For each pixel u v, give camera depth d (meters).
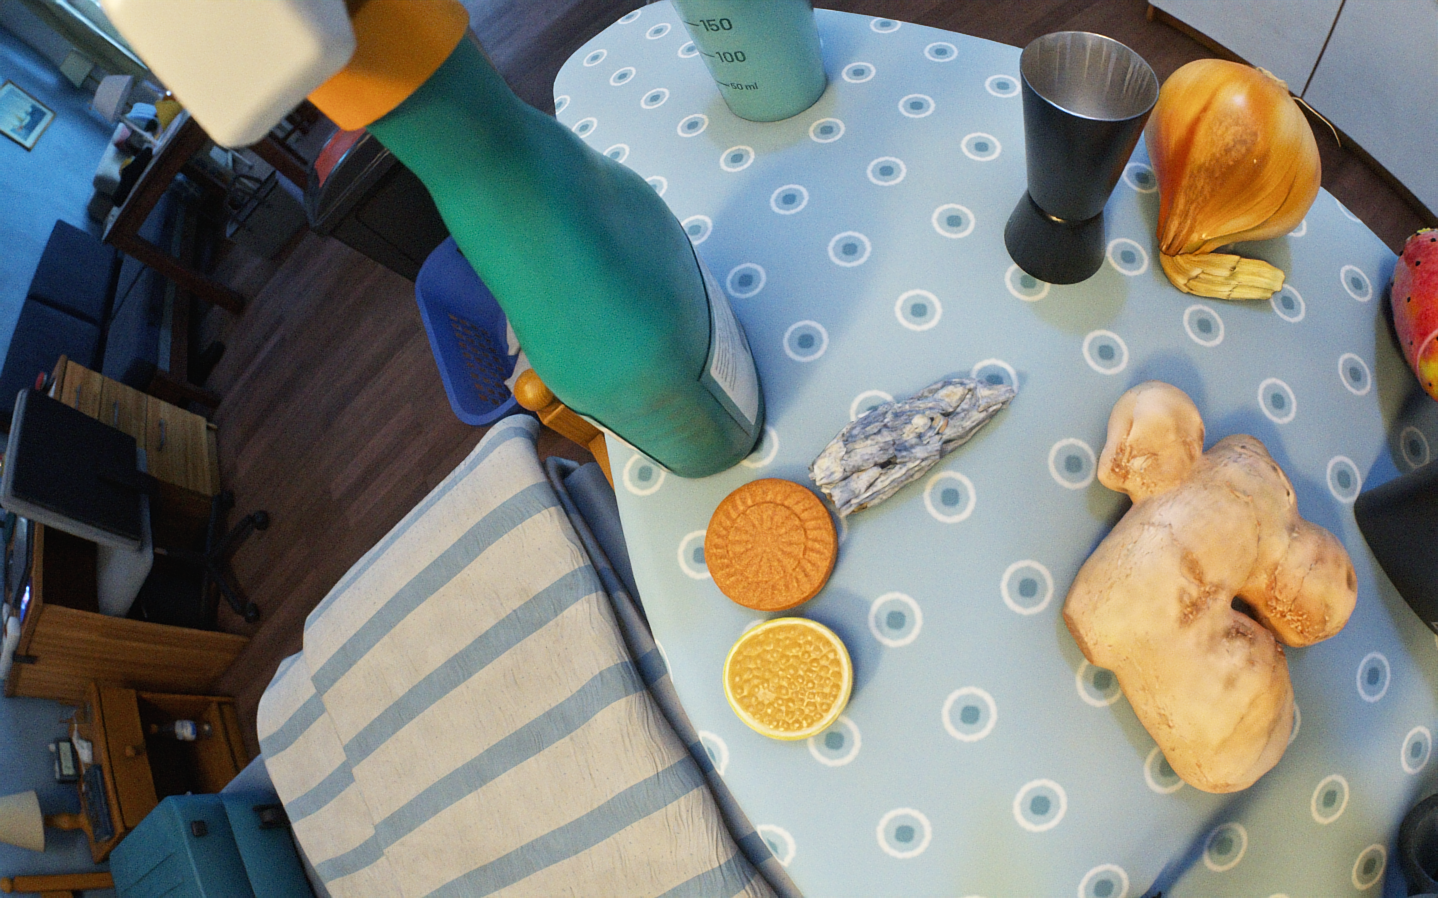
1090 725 0.155
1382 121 0.701
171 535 1.698
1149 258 0.191
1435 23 0.428
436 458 1.451
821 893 0.165
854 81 0.263
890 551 0.195
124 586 1.160
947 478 0.196
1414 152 0.661
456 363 1.235
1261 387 0.163
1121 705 0.153
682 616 0.211
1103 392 0.185
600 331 0.138
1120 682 0.142
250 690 1.476
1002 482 0.189
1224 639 0.120
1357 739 0.114
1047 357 0.195
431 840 0.568
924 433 0.186
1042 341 0.198
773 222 0.251
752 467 0.220
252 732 1.427
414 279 1.588
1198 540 0.128
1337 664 0.126
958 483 0.194
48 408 1.001
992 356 0.202
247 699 1.472
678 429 0.178
